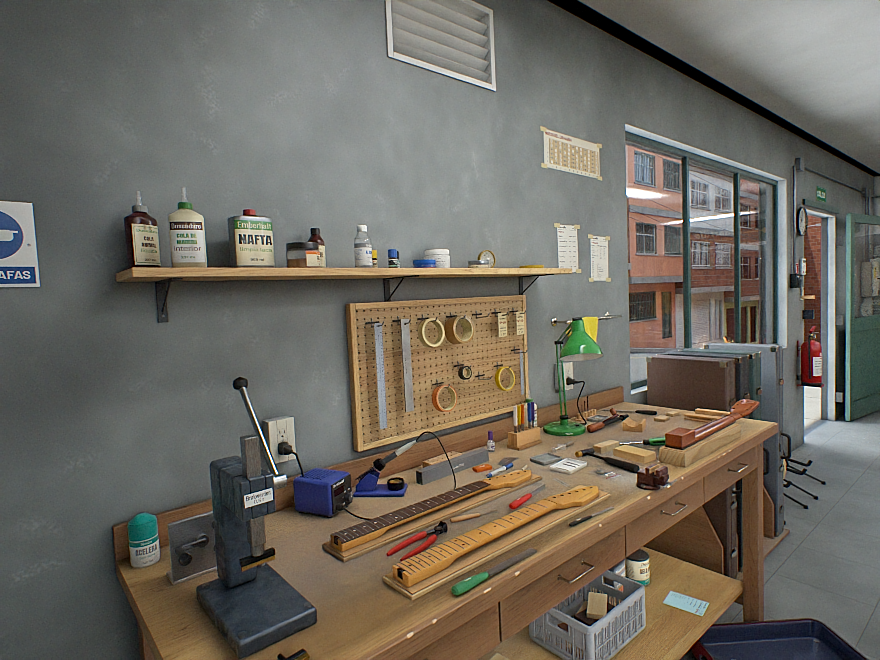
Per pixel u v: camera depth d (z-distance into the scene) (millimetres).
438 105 1808
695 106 3119
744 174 3800
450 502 1371
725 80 3131
